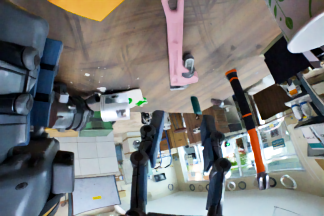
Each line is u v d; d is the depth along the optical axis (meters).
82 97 0.344
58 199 0.111
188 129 2.424
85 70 0.252
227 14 0.190
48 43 0.116
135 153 0.117
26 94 0.074
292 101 1.320
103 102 0.318
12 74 0.070
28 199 0.082
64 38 0.166
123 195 5.917
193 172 7.575
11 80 0.070
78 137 1.593
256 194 4.036
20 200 0.080
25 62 0.070
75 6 0.125
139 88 0.375
